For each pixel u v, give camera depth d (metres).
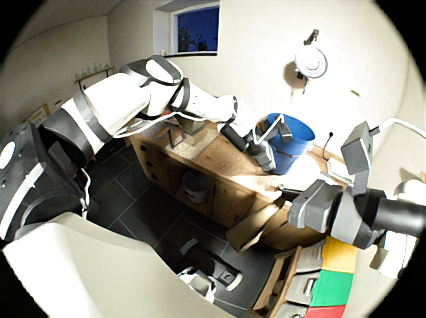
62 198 0.060
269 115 0.665
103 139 0.133
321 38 0.370
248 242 0.419
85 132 0.104
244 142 0.378
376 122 0.373
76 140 0.093
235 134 0.360
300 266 0.523
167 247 1.045
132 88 0.164
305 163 0.762
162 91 0.215
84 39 0.819
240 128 0.362
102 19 0.816
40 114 0.708
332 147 0.737
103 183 1.535
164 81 0.196
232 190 0.736
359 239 0.058
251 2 0.426
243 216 0.893
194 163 0.740
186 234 1.172
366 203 0.068
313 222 0.139
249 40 0.649
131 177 1.679
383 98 0.247
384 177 0.312
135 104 0.180
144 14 0.753
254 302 0.604
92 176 1.599
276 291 0.590
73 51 0.787
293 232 0.673
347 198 0.098
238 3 0.468
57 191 0.056
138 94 0.178
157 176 1.292
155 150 0.963
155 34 0.934
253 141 0.384
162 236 1.128
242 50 0.724
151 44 1.009
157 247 1.030
